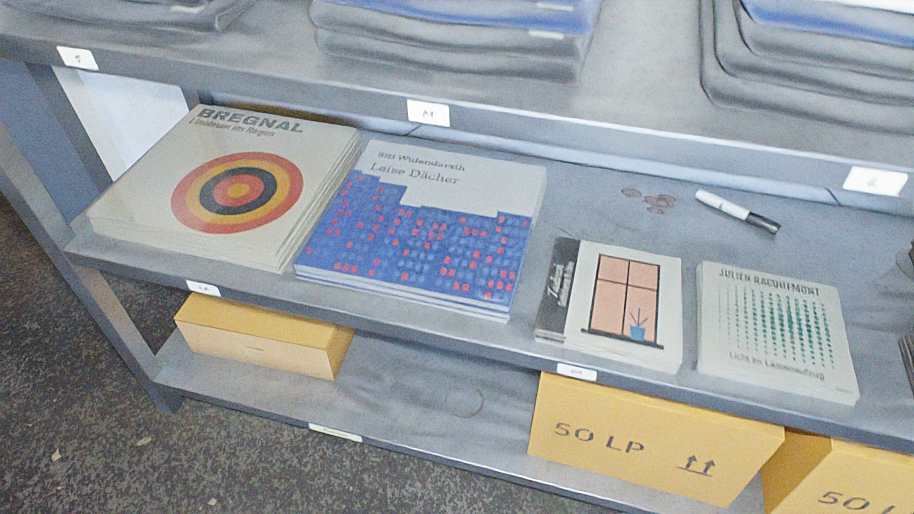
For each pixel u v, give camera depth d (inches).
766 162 19.54
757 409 28.81
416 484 45.61
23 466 46.49
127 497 44.84
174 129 41.34
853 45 18.41
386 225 35.51
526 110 20.65
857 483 33.59
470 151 42.62
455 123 21.66
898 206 38.08
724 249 35.87
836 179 19.32
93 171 51.67
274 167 38.45
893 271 34.70
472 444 42.48
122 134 52.58
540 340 30.48
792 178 19.70
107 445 47.71
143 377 45.64
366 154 40.41
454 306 32.20
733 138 19.54
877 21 17.53
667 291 32.12
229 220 34.91
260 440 48.05
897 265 35.02
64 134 48.29
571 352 30.59
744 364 29.31
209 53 23.33
